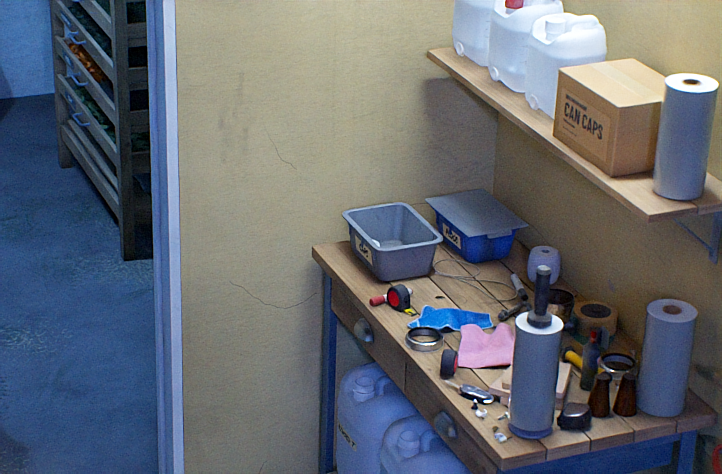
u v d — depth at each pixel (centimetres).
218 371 472.2
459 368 406.5
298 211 460.1
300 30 436.8
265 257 462.2
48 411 536.8
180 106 432.5
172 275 453.0
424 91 459.6
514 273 452.9
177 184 441.8
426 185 473.1
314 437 495.7
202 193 445.9
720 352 388.6
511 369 397.8
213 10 424.8
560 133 394.8
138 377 557.0
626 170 378.4
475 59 437.2
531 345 368.9
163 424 482.1
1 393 545.8
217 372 472.3
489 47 425.9
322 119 450.7
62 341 577.0
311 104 447.4
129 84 606.9
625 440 384.3
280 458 494.1
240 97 438.2
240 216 453.5
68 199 679.9
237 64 433.8
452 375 403.4
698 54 378.6
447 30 454.3
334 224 466.5
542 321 368.5
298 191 457.4
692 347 384.7
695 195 367.8
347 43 443.9
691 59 381.3
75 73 649.7
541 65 401.8
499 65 421.2
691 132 360.3
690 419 389.5
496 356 407.0
